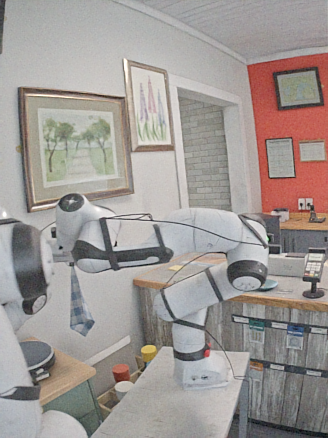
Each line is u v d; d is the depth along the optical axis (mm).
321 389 1343
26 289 381
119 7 1762
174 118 2228
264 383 1537
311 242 2973
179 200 2313
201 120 3866
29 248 379
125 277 1896
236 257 788
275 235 2632
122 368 1514
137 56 1926
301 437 1468
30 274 376
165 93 2141
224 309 1612
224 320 1624
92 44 1622
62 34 1450
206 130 3854
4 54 1205
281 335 1440
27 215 1379
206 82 2624
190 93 2497
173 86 2213
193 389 1044
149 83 2003
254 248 786
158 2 1914
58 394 955
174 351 1092
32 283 381
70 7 1464
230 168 3296
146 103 1986
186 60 2378
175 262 2180
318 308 1287
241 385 1049
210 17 2219
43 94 1384
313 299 1326
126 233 1900
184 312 987
